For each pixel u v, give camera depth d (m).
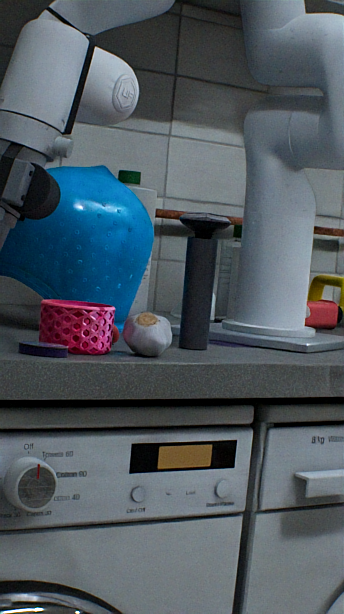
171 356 1.243
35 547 1.144
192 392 1.204
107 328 1.192
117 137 1.861
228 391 1.232
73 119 1.140
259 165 1.497
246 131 1.512
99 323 1.179
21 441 1.118
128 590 1.216
